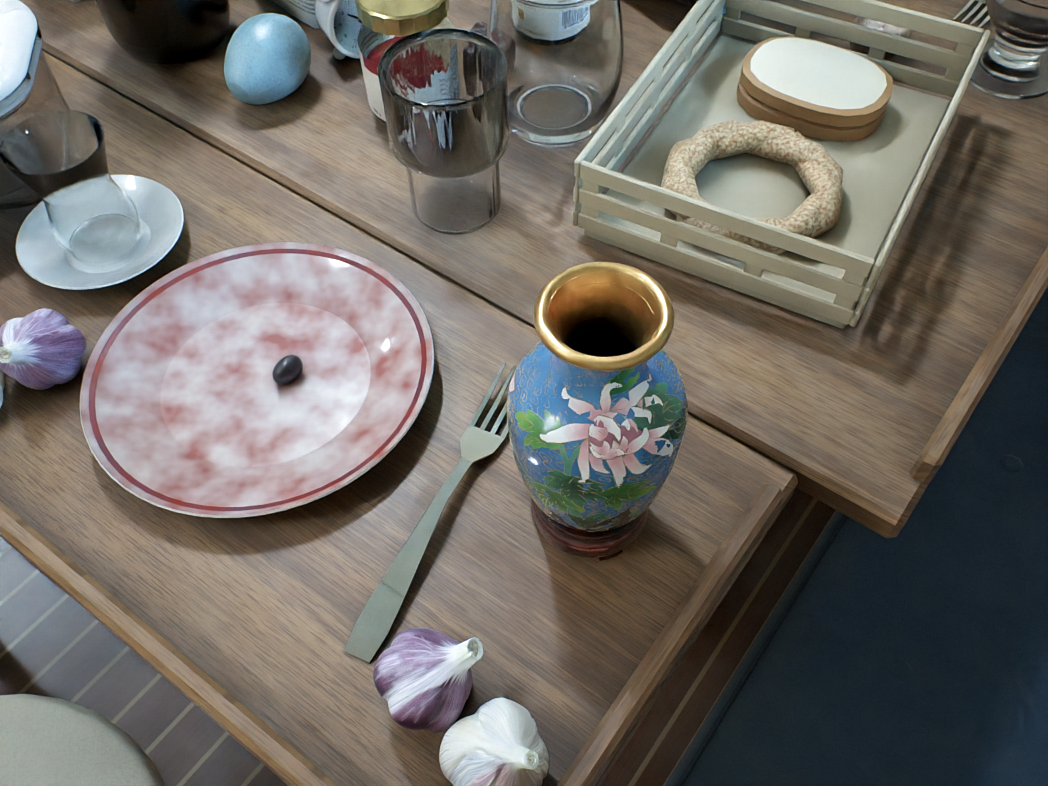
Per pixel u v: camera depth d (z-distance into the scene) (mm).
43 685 1234
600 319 424
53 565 497
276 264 634
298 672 488
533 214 681
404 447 566
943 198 685
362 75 775
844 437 566
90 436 550
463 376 596
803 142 666
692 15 701
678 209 596
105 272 644
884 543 825
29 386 579
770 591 1299
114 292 640
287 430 568
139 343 598
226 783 1161
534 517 523
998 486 860
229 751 1183
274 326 615
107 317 627
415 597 510
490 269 649
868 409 578
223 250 662
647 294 403
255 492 534
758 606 1287
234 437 565
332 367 595
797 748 725
